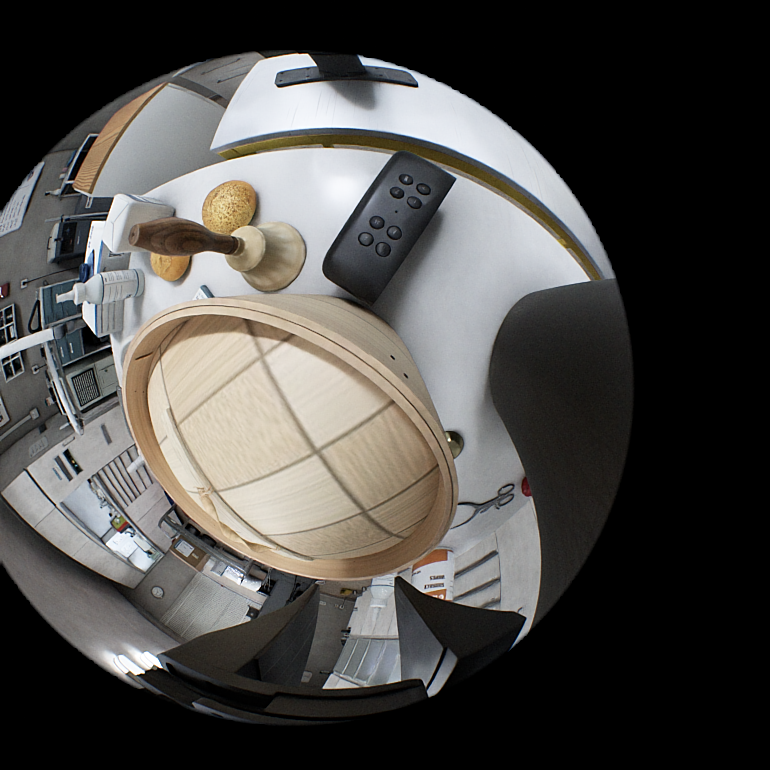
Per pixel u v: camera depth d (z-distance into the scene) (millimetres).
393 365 64
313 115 91
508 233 90
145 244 76
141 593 2006
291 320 61
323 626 2236
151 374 136
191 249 102
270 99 78
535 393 78
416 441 81
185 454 109
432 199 79
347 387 81
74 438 1301
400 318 182
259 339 87
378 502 89
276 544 121
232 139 130
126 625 783
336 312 90
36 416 1083
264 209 178
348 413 81
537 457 68
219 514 128
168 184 190
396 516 94
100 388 1612
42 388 1164
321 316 70
